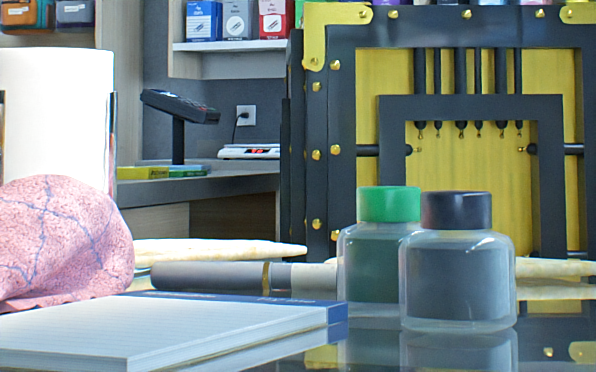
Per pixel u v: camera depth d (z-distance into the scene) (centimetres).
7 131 81.2
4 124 80.9
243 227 300.0
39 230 55.4
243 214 300.3
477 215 50.6
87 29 508.6
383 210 55.6
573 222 228.8
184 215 249.9
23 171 81.2
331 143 222.1
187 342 43.5
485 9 228.6
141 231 233.7
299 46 233.1
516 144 229.6
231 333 45.8
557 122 223.2
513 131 229.8
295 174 230.7
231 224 301.1
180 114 292.3
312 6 226.5
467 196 50.5
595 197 223.8
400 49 230.1
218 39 492.6
